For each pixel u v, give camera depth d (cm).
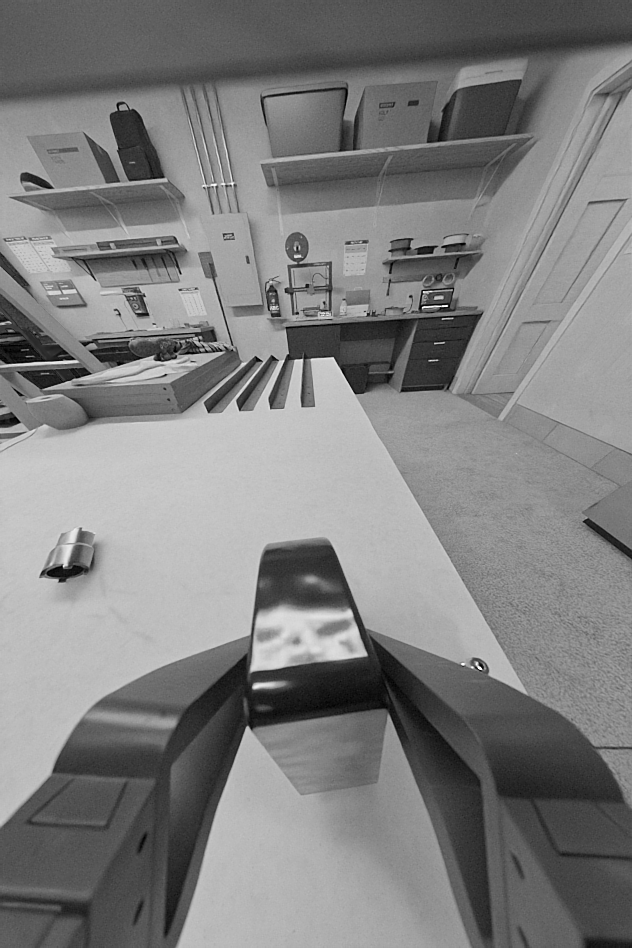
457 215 207.5
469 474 143.3
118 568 22.8
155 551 24.2
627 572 88.3
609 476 131.2
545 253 174.1
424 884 9.6
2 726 14.1
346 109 168.7
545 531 105.7
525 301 196.2
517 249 177.7
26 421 71.5
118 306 259.7
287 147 162.7
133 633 18.0
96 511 30.0
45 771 12.6
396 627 17.3
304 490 31.1
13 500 32.9
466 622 17.3
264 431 47.4
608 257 125.1
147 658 16.6
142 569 22.6
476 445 171.2
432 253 215.4
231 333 279.9
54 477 37.3
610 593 82.6
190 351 92.4
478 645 16.1
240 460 38.4
